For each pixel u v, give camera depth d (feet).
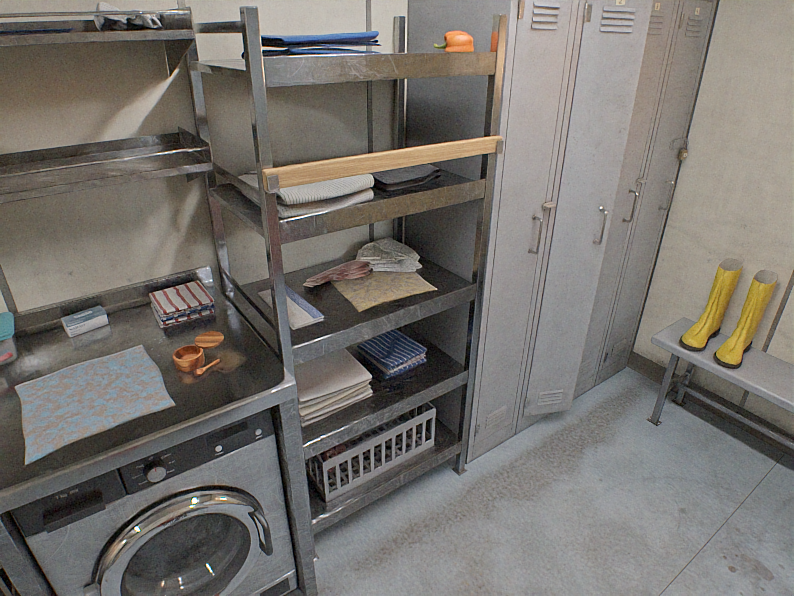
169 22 4.054
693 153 7.322
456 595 5.439
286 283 5.759
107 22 3.683
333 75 3.703
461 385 6.715
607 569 5.695
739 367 6.729
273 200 3.801
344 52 4.086
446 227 6.092
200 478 4.090
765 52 6.213
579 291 6.673
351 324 4.980
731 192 7.033
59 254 4.521
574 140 5.679
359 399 5.751
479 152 4.751
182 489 4.025
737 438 7.560
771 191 6.605
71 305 4.678
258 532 4.511
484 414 6.885
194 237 5.216
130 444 3.342
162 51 4.385
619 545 5.971
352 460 6.462
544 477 6.928
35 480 3.041
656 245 8.014
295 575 5.338
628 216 7.131
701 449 7.368
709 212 7.362
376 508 6.465
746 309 6.758
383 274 5.980
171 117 4.643
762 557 5.767
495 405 6.964
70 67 4.030
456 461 6.954
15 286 4.401
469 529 6.192
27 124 4.005
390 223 6.679
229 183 5.155
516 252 5.910
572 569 5.703
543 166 5.599
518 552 5.907
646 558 5.808
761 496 6.572
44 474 3.076
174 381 3.940
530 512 6.414
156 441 3.440
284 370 4.087
